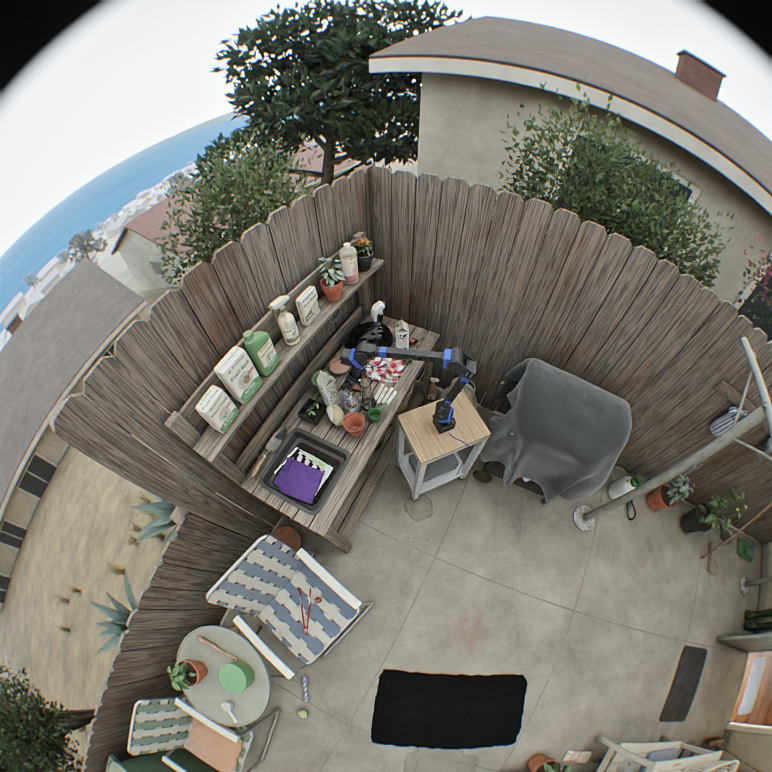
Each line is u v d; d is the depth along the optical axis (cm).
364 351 124.7
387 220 155.6
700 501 209.3
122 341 65.1
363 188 136.5
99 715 60.8
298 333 124.5
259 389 114.8
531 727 143.0
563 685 157.6
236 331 110.2
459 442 166.9
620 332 145.1
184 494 114.0
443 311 198.6
